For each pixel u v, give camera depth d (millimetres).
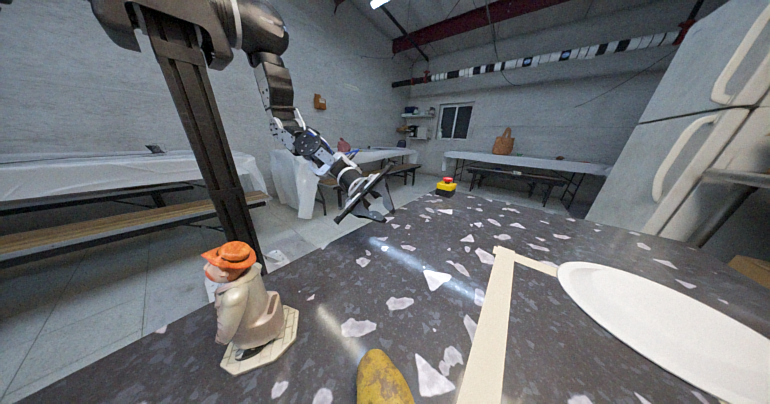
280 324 188
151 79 1501
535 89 3038
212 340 192
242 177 1899
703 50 870
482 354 192
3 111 1102
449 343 201
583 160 2892
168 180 1066
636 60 2380
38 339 756
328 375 169
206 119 351
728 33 767
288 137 418
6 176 711
